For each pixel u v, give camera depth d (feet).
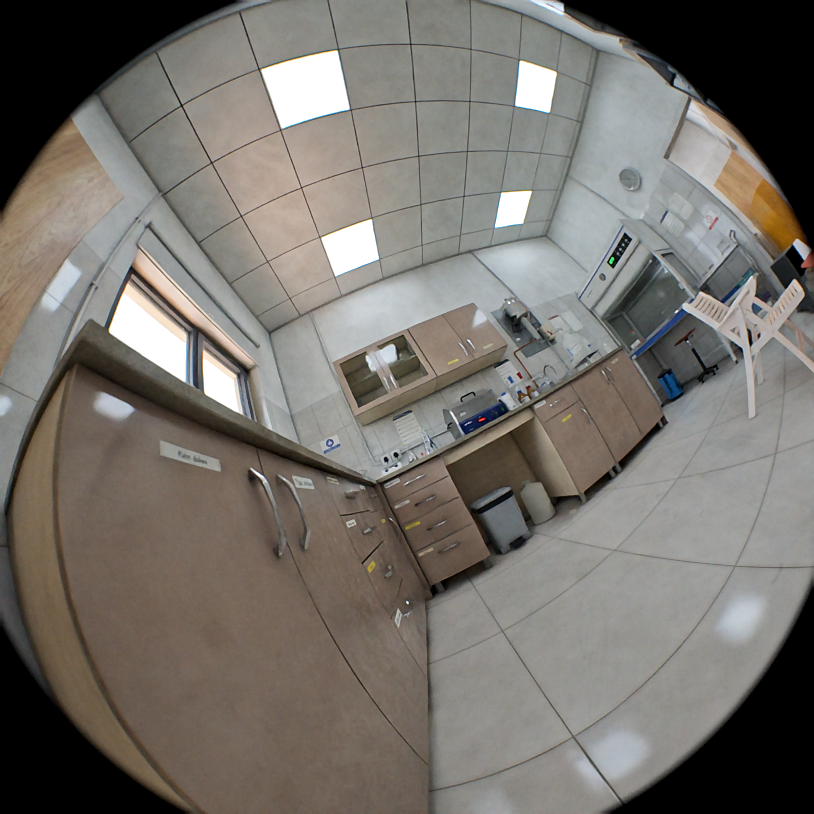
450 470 7.333
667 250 4.648
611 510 3.673
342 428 8.171
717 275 3.403
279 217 5.790
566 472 5.289
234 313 6.684
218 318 5.345
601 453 5.186
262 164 4.044
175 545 0.560
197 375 4.346
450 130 4.718
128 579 0.335
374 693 0.958
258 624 0.689
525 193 7.794
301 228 6.498
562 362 8.224
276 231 6.168
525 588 3.169
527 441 6.678
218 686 0.354
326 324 9.617
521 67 2.253
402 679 1.350
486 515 5.463
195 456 0.860
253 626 0.660
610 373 5.813
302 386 8.810
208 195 3.998
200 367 4.502
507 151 5.720
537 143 5.351
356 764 0.416
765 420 1.191
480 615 3.078
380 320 9.412
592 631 1.489
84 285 1.353
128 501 0.455
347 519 2.528
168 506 0.609
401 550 4.598
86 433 0.371
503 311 9.090
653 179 3.558
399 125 4.295
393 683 1.207
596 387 5.730
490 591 3.720
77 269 1.182
